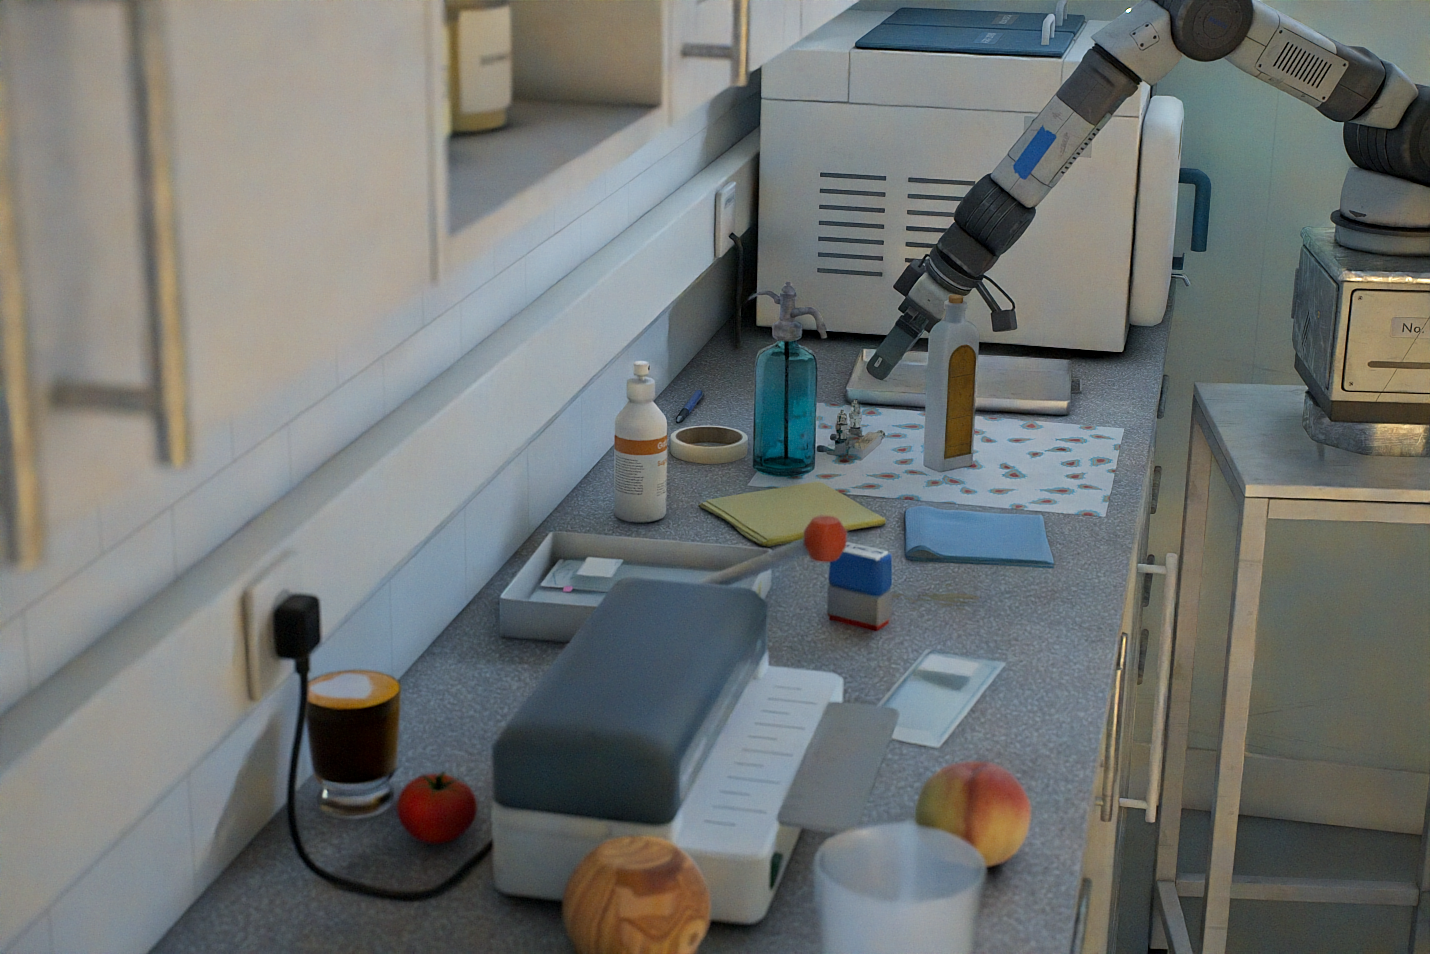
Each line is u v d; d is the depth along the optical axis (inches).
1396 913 138.63
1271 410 118.03
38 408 28.16
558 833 63.91
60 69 27.99
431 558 82.38
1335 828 149.25
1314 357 111.75
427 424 75.64
